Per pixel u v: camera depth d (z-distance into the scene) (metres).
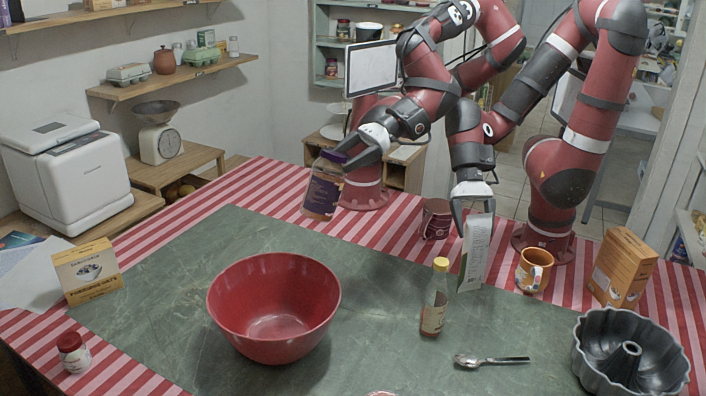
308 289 1.051
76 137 1.332
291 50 2.518
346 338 1.013
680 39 5.447
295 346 0.844
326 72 2.378
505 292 1.169
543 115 5.569
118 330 0.994
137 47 1.767
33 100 1.419
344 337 1.016
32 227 1.358
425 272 1.239
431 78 0.958
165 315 1.050
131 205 1.511
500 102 1.127
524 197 3.557
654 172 1.893
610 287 1.087
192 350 0.958
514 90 1.088
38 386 1.113
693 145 1.778
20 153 1.241
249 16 2.355
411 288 1.177
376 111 1.373
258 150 2.754
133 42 1.742
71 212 1.270
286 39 2.502
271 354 0.847
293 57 2.532
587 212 3.156
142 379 0.879
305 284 1.055
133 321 1.024
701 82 1.664
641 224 2.016
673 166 1.856
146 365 0.911
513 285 1.197
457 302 1.132
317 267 1.028
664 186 1.909
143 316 1.041
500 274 1.240
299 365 0.939
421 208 1.558
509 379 0.914
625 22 0.831
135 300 1.089
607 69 0.876
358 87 1.349
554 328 1.049
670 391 0.822
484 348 0.993
